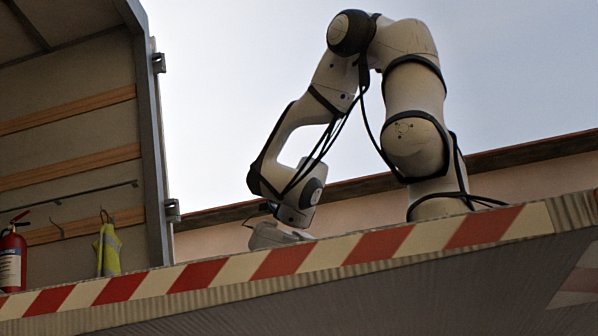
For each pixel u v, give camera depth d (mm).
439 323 950
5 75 3964
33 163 3627
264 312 817
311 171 1655
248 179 1694
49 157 3594
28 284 3358
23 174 3607
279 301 779
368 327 934
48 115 3681
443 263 704
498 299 858
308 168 1604
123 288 834
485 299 852
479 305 877
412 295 806
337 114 1549
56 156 3576
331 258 737
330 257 738
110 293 840
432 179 1275
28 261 3409
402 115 1215
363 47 1403
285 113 1632
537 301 885
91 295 850
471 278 763
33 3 3529
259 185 1674
